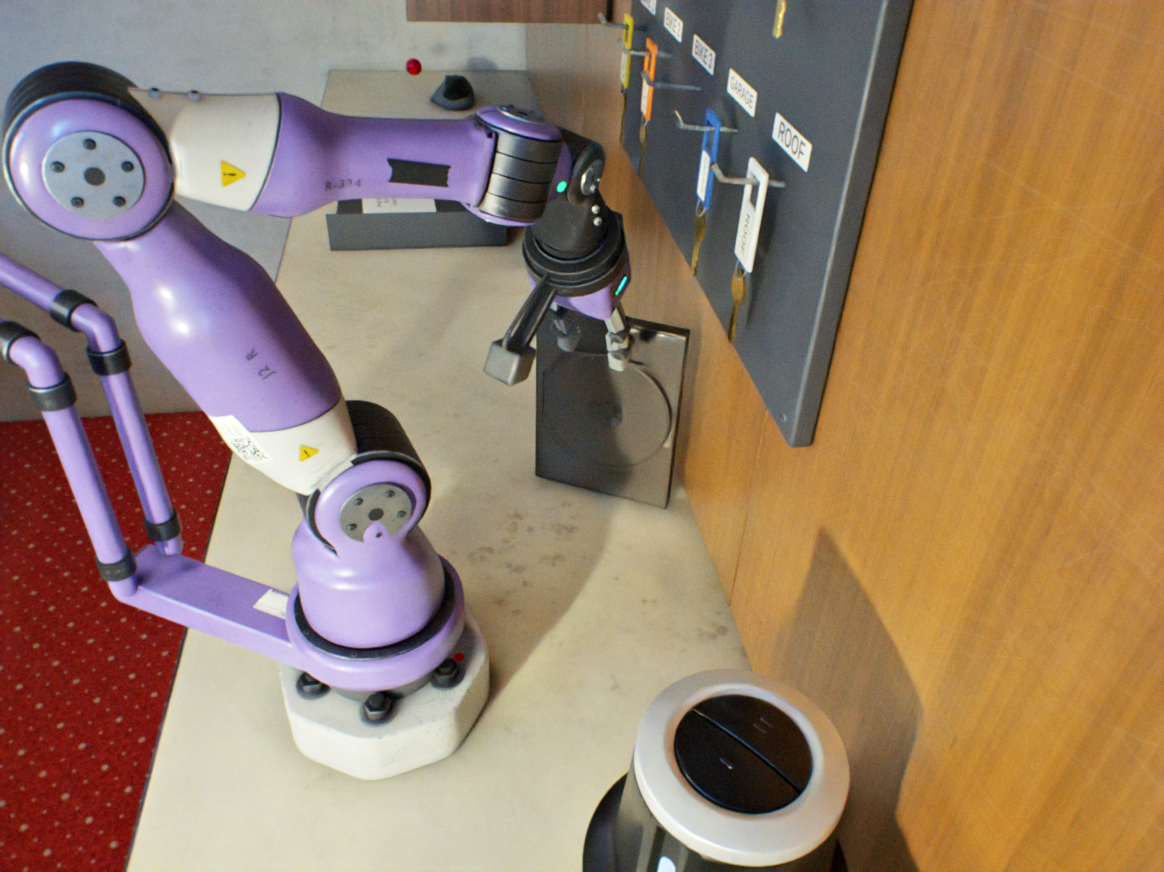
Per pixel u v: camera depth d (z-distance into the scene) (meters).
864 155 0.455
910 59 0.423
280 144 0.406
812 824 0.387
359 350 1.074
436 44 2.040
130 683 1.759
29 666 1.779
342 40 2.003
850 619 0.527
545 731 0.661
